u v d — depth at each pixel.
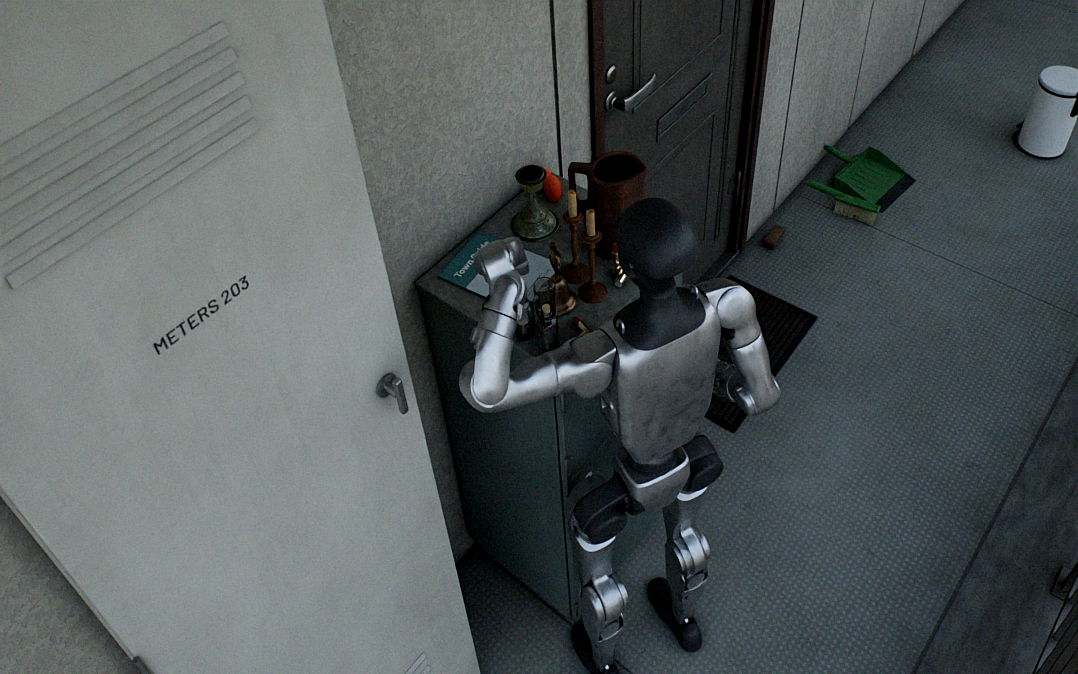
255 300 1.158
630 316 1.474
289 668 1.559
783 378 2.847
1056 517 2.459
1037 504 2.489
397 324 1.409
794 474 2.611
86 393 1.016
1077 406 2.693
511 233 1.911
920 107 3.731
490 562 2.497
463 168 1.825
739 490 2.589
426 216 1.795
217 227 1.065
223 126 1.016
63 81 0.857
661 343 1.449
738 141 2.913
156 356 1.071
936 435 2.663
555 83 1.968
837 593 2.362
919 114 3.700
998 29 4.074
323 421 1.363
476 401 1.372
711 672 2.250
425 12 1.570
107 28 0.869
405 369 1.474
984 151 3.512
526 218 1.891
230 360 1.166
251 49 1.004
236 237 1.093
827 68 3.209
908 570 2.389
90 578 1.129
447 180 1.801
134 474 1.117
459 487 2.341
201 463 1.199
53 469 1.022
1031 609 2.295
